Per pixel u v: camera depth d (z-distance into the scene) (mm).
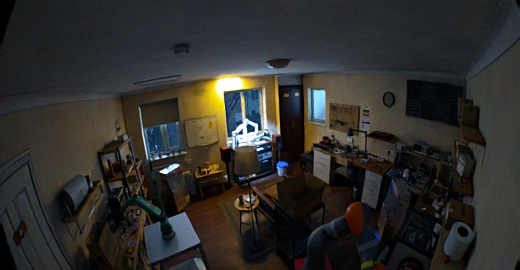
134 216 1581
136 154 3285
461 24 298
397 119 2733
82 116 1276
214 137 4224
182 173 3494
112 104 2376
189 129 3876
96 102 1700
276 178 4535
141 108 3306
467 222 374
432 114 2020
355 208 891
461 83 1410
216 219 3100
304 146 5513
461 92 1430
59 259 364
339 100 4013
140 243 1431
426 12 381
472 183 563
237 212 3296
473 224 332
